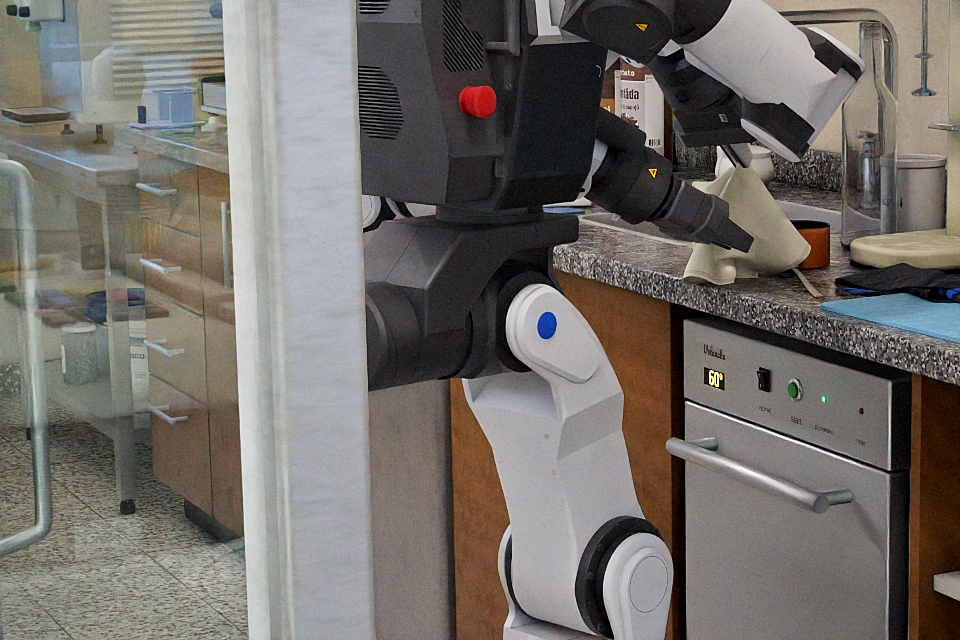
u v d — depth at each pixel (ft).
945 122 9.569
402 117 8.247
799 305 8.766
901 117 11.578
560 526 8.559
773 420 9.243
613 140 8.653
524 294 8.094
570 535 8.539
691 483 9.894
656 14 7.394
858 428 8.700
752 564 9.499
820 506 8.679
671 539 10.069
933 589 8.562
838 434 8.828
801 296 8.961
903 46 11.505
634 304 10.167
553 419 8.344
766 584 9.414
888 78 11.289
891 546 8.613
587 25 7.503
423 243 7.978
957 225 9.654
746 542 9.526
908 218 10.214
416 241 8.007
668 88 8.897
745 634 9.605
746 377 9.400
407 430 12.553
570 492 8.495
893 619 8.669
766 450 9.314
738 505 9.555
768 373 9.234
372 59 7.757
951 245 9.426
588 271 10.176
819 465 8.969
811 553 9.083
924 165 10.159
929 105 11.358
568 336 8.224
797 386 9.030
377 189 8.005
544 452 8.454
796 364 9.049
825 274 9.467
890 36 11.243
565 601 8.629
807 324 8.618
